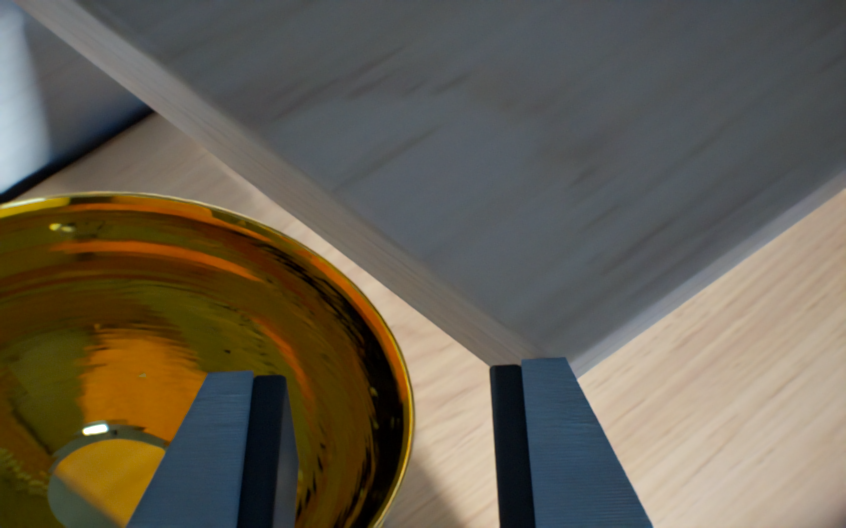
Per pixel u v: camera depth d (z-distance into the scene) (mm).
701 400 639
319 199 295
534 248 289
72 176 652
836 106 300
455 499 623
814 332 649
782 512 627
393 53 298
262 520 137
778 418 638
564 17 302
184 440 145
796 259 657
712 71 300
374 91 296
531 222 290
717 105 298
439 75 297
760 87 300
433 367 637
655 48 301
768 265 656
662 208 292
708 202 293
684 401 638
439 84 297
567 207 291
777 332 648
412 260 289
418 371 636
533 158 294
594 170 294
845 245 660
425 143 293
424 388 634
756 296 652
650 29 302
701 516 625
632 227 291
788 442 635
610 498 136
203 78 295
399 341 639
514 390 149
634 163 294
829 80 301
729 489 629
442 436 629
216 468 142
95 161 654
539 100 297
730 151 296
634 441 633
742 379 642
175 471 141
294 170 292
